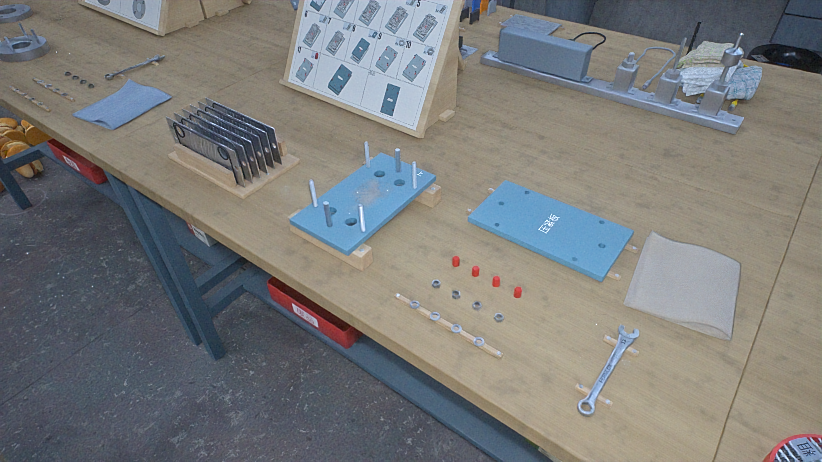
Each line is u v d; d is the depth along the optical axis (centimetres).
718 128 121.0
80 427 157.7
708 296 83.2
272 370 169.9
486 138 121.3
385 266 92.1
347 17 127.9
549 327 81.7
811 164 110.8
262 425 156.2
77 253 211.9
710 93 119.1
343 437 152.9
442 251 94.5
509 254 93.5
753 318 82.3
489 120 127.1
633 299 84.9
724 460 66.5
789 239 94.9
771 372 75.4
